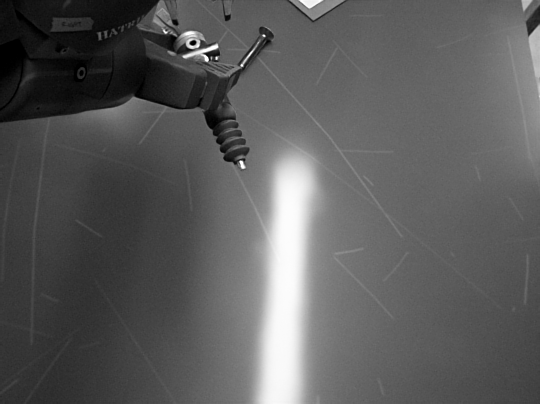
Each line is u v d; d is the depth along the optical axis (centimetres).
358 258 62.3
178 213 63.9
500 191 67.0
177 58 30.8
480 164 68.7
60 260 60.7
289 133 69.6
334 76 74.0
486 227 64.7
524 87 74.6
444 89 73.8
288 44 76.3
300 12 79.1
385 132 70.3
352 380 56.2
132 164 66.6
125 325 57.8
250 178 66.4
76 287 59.4
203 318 58.4
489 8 81.1
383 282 61.1
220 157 67.5
